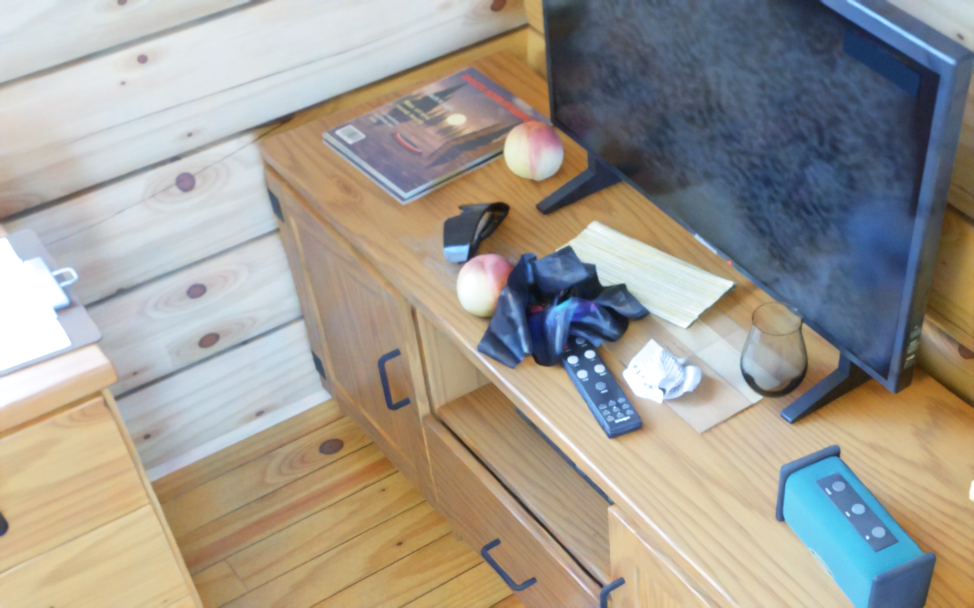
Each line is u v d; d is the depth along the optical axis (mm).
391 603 2235
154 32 1933
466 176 2032
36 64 1858
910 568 1453
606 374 1739
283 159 2053
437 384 2046
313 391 2506
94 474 1547
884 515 1503
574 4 1806
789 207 1643
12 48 1817
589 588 1874
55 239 2015
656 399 1737
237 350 2354
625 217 1975
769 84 1563
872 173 1494
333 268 2087
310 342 2424
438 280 1883
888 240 1527
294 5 2028
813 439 1697
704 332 1815
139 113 1969
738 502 1630
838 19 1423
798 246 1666
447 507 2197
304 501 2374
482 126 2087
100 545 1615
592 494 1968
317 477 2410
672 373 1729
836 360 1788
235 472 2415
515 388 1751
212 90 2015
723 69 1617
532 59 2326
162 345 2230
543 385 1755
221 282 2234
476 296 1787
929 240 1489
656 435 1700
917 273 1518
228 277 2237
